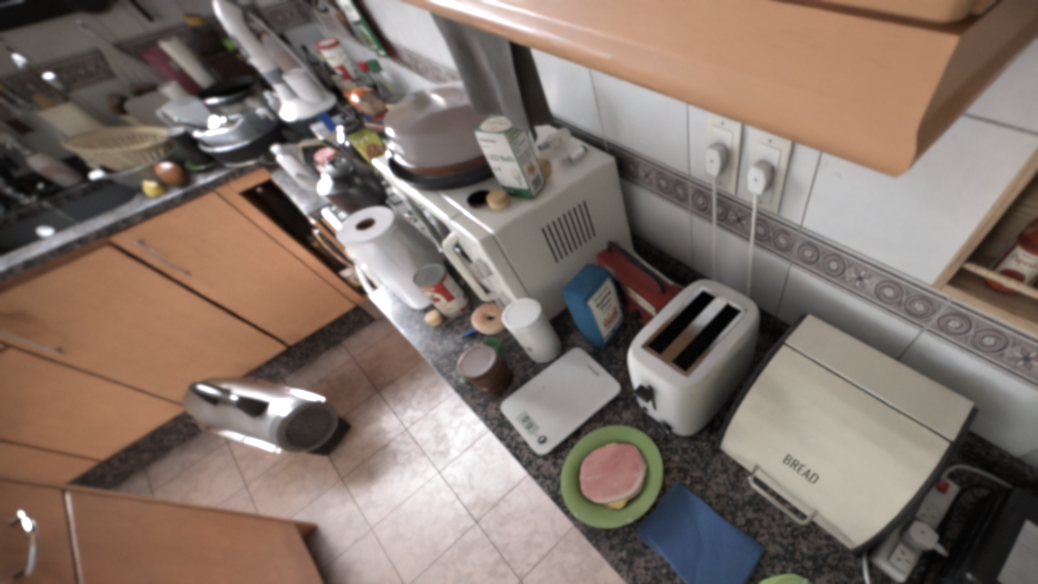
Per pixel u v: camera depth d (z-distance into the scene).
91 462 1.541
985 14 0.158
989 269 0.380
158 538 1.008
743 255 0.730
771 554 0.602
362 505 1.568
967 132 0.376
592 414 0.735
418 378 1.887
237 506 1.601
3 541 0.765
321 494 1.605
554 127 0.875
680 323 0.661
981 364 0.540
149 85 1.384
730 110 0.232
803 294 0.690
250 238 1.517
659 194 0.778
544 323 0.753
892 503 0.505
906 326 0.583
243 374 1.752
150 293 1.403
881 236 0.512
